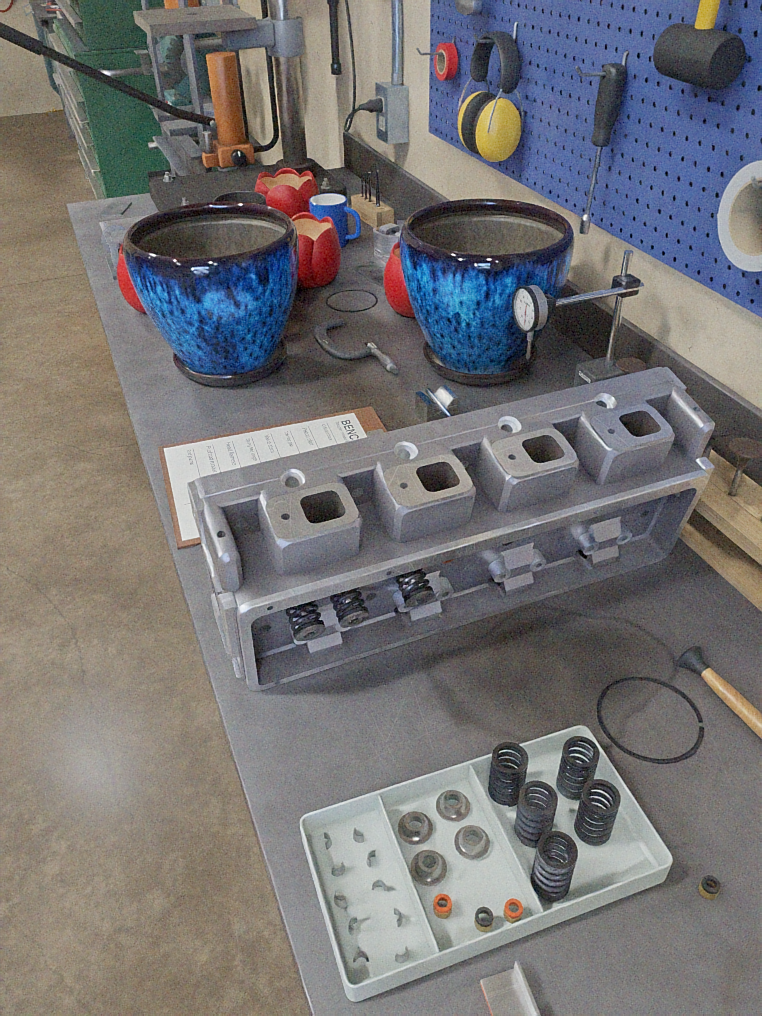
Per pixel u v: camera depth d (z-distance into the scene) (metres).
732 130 0.981
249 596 0.695
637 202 1.174
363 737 0.752
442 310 1.156
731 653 0.825
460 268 1.096
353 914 0.623
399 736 0.752
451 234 1.298
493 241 1.309
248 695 0.792
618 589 0.901
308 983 0.587
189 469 1.086
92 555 2.311
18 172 5.290
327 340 1.365
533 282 1.113
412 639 0.840
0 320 3.538
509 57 1.275
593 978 0.587
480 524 0.765
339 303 1.503
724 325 1.075
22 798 1.707
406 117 1.814
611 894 0.616
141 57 3.004
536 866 0.613
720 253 1.017
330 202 1.721
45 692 1.927
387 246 1.634
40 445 2.760
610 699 0.782
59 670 1.980
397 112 1.800
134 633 2.072
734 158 0.959
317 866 0.654
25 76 6.425
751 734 0.749
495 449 0.762
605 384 0.837
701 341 1.123
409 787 0.686
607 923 0.617
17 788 1.726
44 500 2.517
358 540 0.714
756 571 0.906
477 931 0.612
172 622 2.100
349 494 0.713
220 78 1.943
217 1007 1.388
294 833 0.678
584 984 0.584
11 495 2.540
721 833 0.673
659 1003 0.573
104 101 3.300
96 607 2.147
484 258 1.084
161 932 1.487
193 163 2.287
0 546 2.348
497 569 0.849
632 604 0.882
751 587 0.886
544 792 0.655
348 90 2.112
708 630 0.851
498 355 1.210
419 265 1.135
